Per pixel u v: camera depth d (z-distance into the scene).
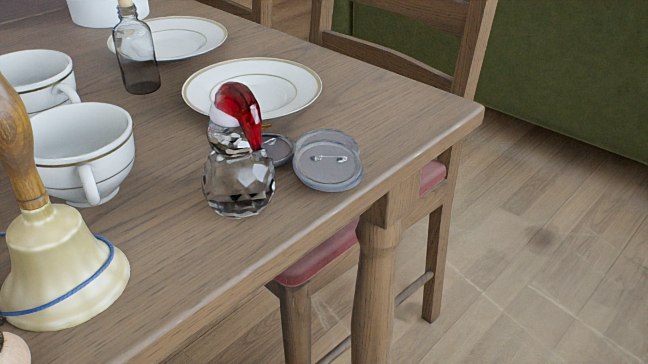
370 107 0.582
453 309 1.330
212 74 0.607
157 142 0.524
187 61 0.675
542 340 1.258
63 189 0.409
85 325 0.349
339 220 0.453
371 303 0.726
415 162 0.514
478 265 1.451
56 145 0.462
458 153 1.009
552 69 1.690
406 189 0.622
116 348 0.335
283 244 0.411
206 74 0.604
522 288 1.386
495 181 1.755
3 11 0.817
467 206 1.652
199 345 1.244
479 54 0.906
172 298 0.367
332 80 0.633
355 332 0.774
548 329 1.283
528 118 1.823
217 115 0.390
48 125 0.452
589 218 1.608
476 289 1.383
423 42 1.968
